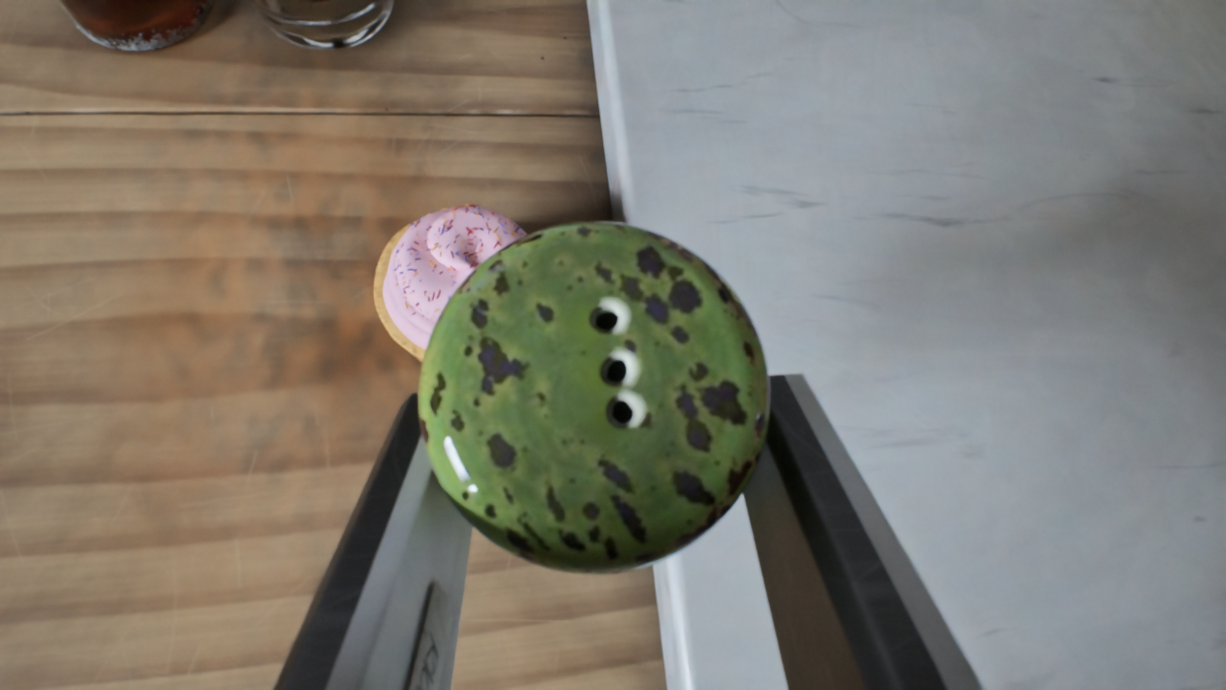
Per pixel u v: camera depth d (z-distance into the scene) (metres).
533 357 0.073
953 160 0.284
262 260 0.251
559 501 0.072
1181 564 0.238
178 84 0.270
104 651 0.202
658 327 0.073
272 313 0.245
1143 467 0.249
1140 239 0.287
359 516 0.073
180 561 0.213
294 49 0.284
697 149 0.264
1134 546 0.238
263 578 0.216
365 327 0.249
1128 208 0.292
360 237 0.260
